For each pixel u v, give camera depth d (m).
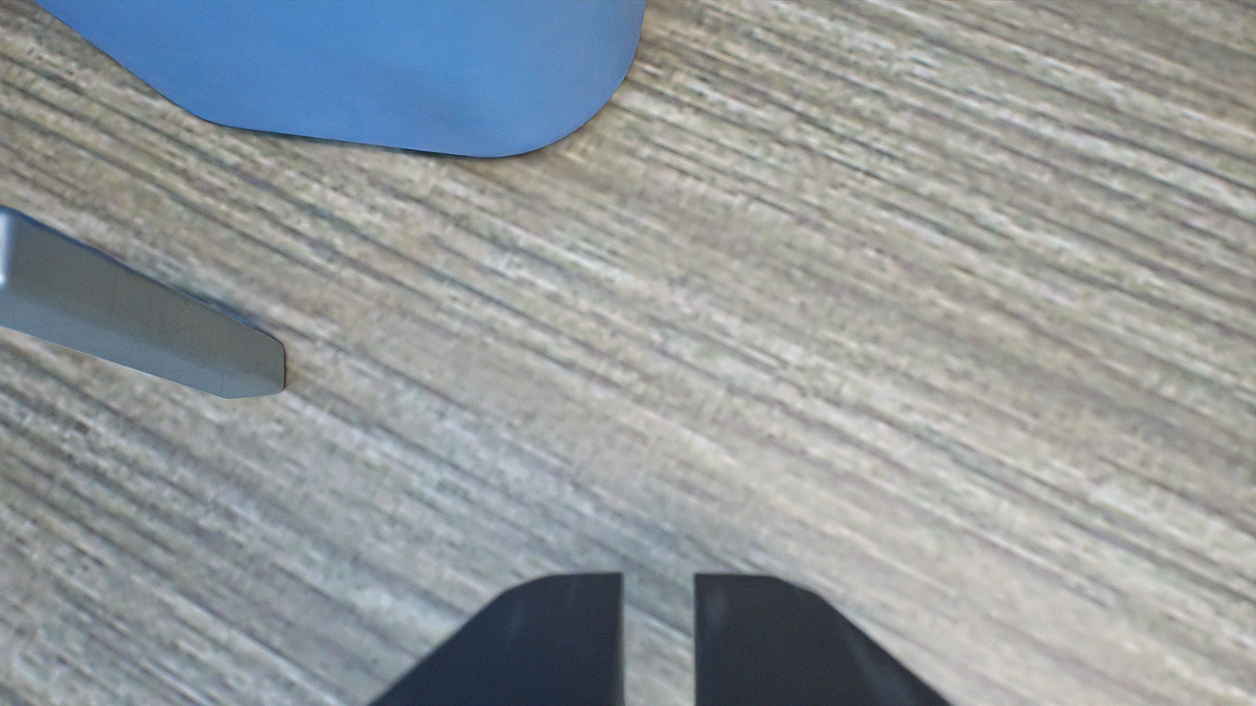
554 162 0.243
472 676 0.083
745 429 0.220
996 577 0.205
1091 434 0.211
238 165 0.253
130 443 0.236
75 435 0.238
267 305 0.241
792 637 0.090
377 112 0.213
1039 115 0.232
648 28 0.250
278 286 0.242
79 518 0.232
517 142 0.224
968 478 0.211
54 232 0.151
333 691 0.214
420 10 0.162
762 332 0.225
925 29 0.241
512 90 0.197
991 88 0.235
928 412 0.216
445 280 0.238
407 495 0.224
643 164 0.240
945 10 0.242
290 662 0.217
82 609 0.226
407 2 0.159
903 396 0.218
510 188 0.242
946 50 0.239
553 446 0.224
